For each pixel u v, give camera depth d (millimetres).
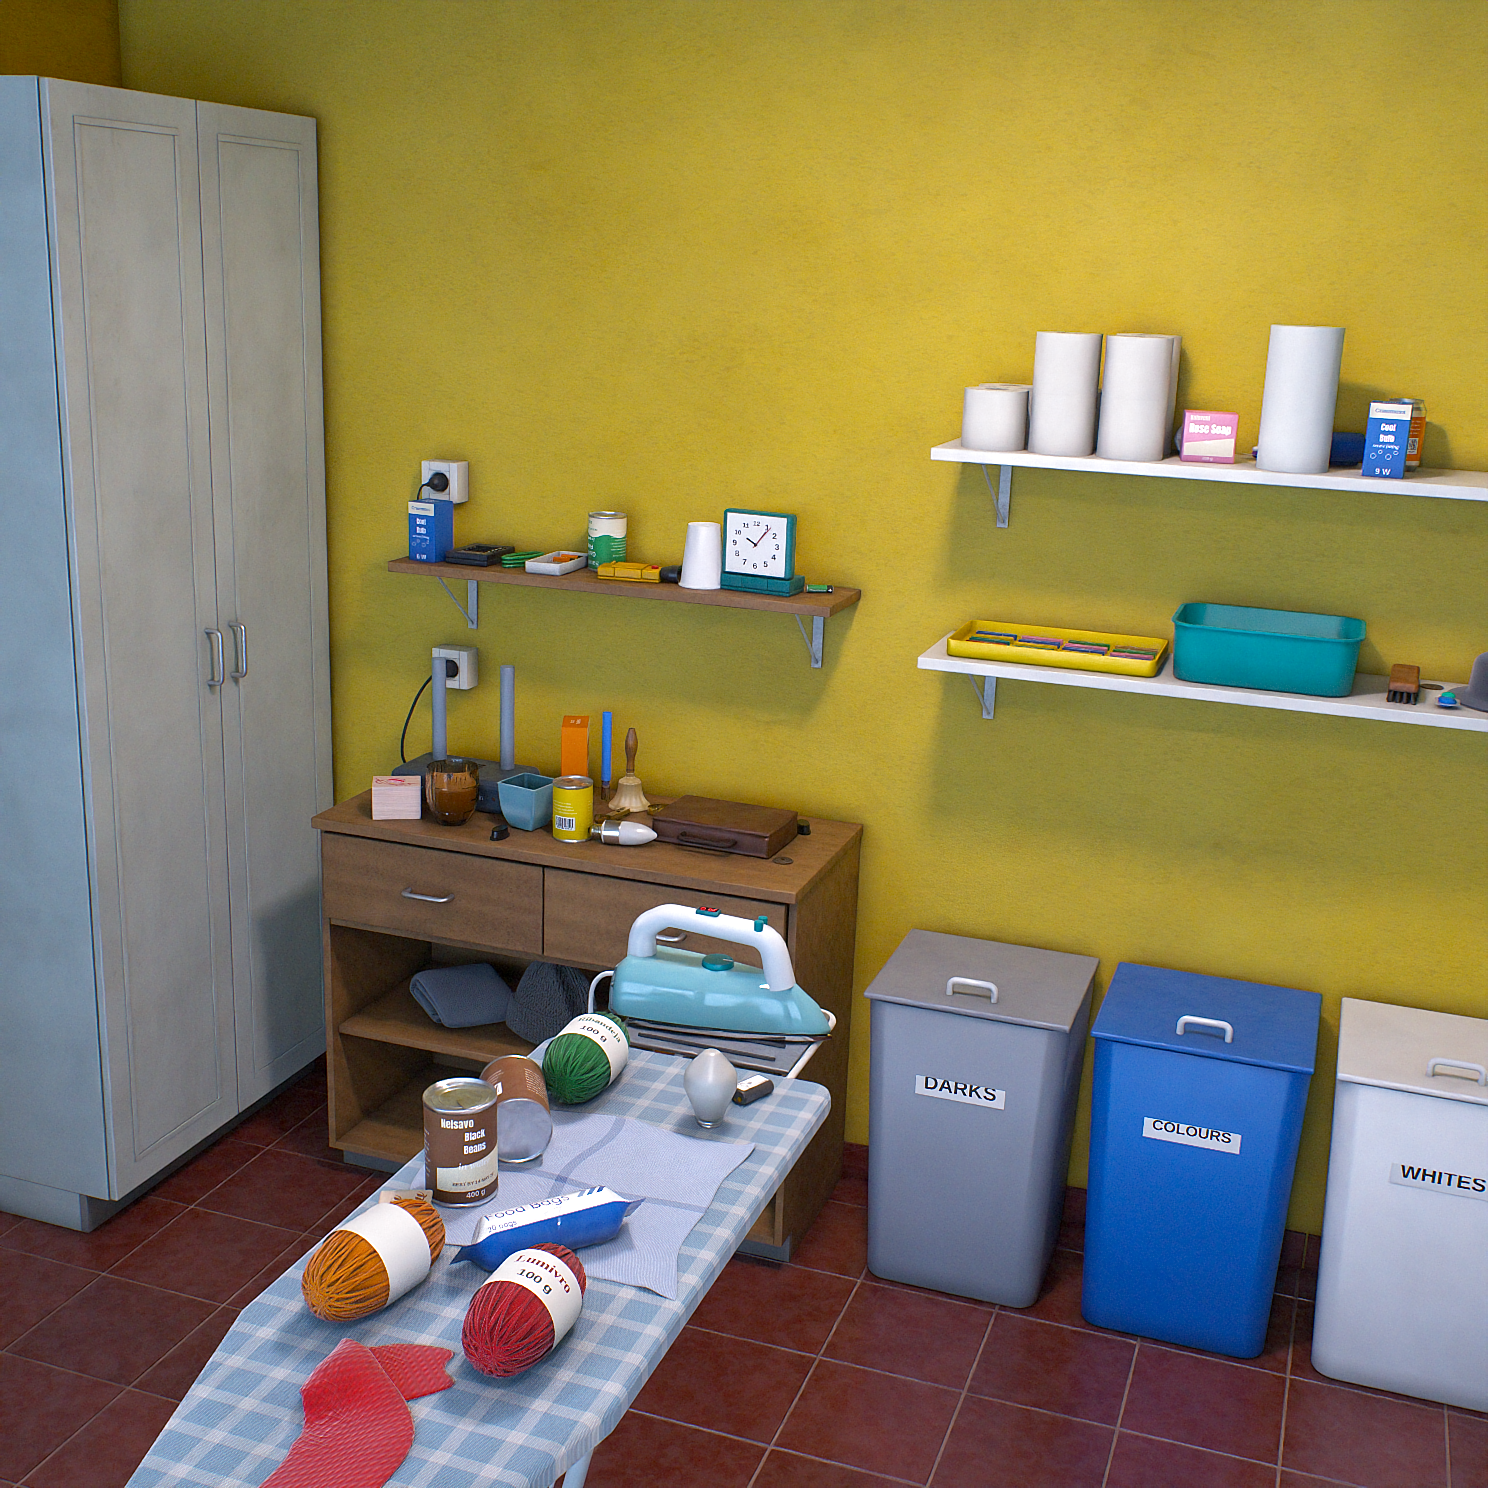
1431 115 2828
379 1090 3678
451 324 3482
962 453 2943
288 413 3482
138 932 3233
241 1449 1410
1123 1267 3091
